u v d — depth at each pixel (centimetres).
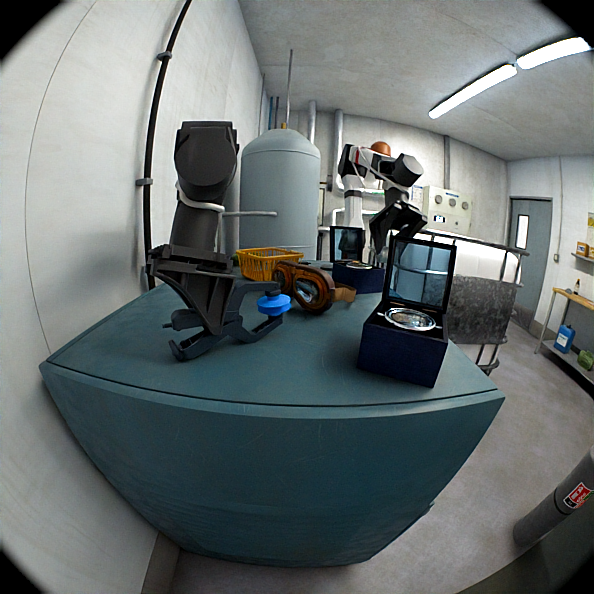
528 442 98.3
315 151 122.3
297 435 22.6
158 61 38.5
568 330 163.4
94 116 27.8
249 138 175.6
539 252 244.6
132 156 47.0
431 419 22.4
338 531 33.1
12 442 13.3
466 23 46.4
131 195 51.3
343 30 95.9
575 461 61.2
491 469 90.3
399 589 41.1
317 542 36.6
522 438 103.6
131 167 48.1
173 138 65.3
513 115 135.2
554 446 84.1
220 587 43.1
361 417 22.0
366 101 220.6
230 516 30.3
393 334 26.4
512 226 301.1
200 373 27.2
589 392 115.0
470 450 25.7
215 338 31.1
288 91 143.5
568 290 161.1
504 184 288.0
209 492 28.1
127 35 20.1
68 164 26.5
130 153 45.8
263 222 126.7
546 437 95.0
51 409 25.9
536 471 74.2
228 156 19.3
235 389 25.1
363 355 29.1
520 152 213.6
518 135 170.8
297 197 124.2
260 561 49.3
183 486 28.0
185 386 24.6
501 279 119.8
